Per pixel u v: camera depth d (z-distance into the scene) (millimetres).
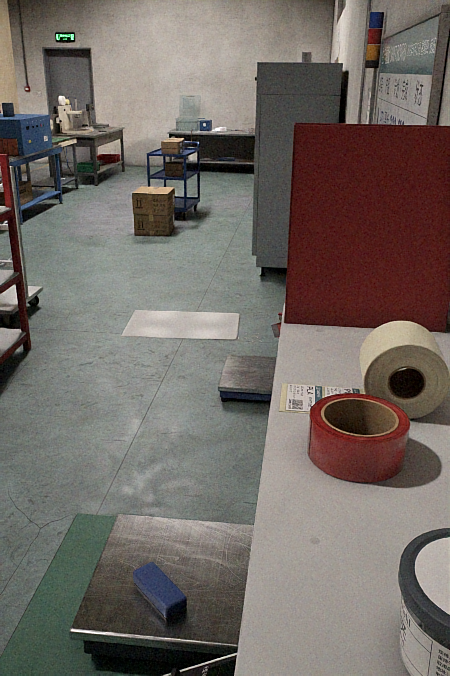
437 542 452
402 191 944
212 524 1283
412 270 988
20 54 12043
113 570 1163
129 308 5097
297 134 932
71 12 11641
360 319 1030
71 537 1367
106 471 3033
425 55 1470
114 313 4989
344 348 958
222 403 3663
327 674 440
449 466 674
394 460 645
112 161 11432
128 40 11701
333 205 965
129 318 4893
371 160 932
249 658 452
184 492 2889
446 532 461
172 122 12167
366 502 616
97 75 12010
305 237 989
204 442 3278
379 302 1015
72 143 9704
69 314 4959
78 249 6736
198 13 11376
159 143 12352
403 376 801
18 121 7453
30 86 12248
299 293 1026
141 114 12183
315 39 11295
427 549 445
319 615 488
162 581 1093
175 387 3841
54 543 2571
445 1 1373
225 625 1050
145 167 12376
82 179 10964
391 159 928
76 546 1341
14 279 4035
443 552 443
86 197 9445
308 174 952
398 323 784
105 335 4577
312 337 996
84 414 3530
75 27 11732
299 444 711
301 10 11146
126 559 1189
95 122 12354
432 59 1379
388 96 2146
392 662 450
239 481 2971
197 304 5200
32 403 3639
